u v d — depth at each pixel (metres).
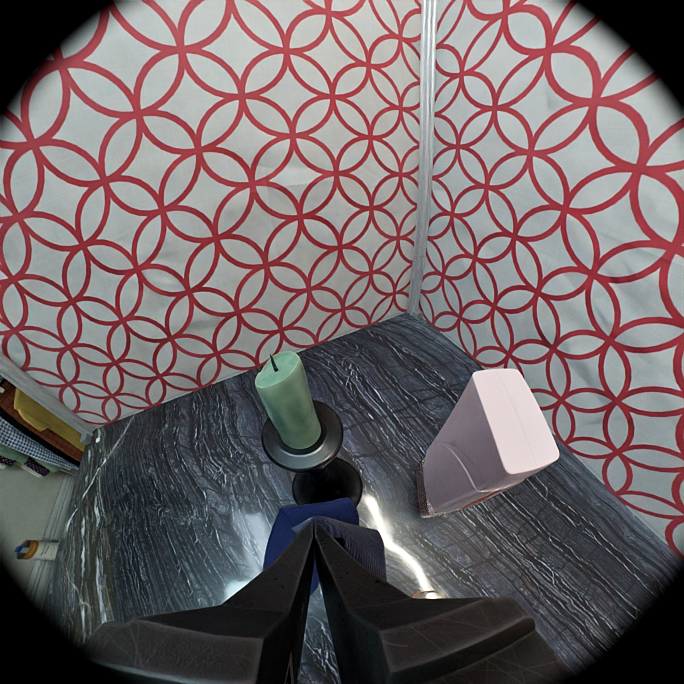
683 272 0.084
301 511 0.225
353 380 0.409
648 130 0.069
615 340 0.164
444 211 0.362
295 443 0.132
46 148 0.088
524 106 0.148
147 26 0.075
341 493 0.243
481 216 0.298
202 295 0.307
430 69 0.202
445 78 0.203
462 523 0.208
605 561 0.114
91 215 0.153
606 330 0.173
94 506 0.183
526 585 0.127
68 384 0.225
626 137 0.085
